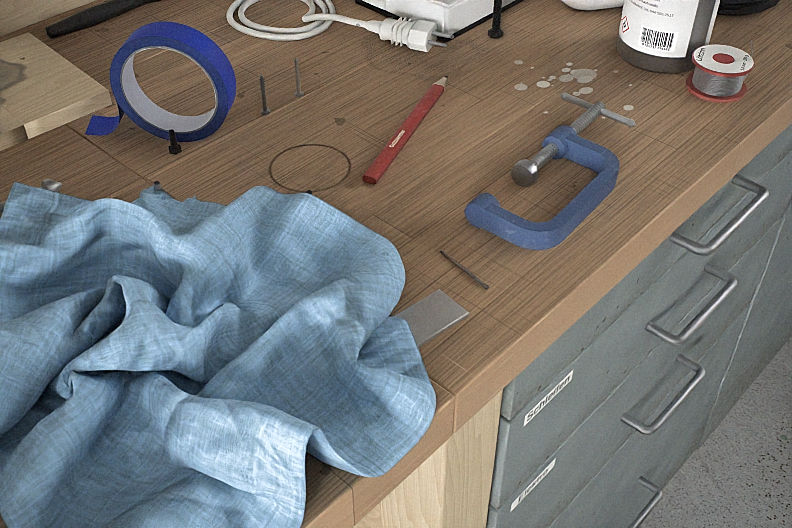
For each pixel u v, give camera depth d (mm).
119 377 520
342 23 901
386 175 706
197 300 565
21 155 727
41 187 668
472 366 556
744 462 1552
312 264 619
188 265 556
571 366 759
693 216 823
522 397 703
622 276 669
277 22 902
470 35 881
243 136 748
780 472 1536
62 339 505
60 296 584
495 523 810
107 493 483
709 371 1228
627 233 652
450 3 847
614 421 960
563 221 634
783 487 1513
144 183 698
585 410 855
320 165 716
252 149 733
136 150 732
